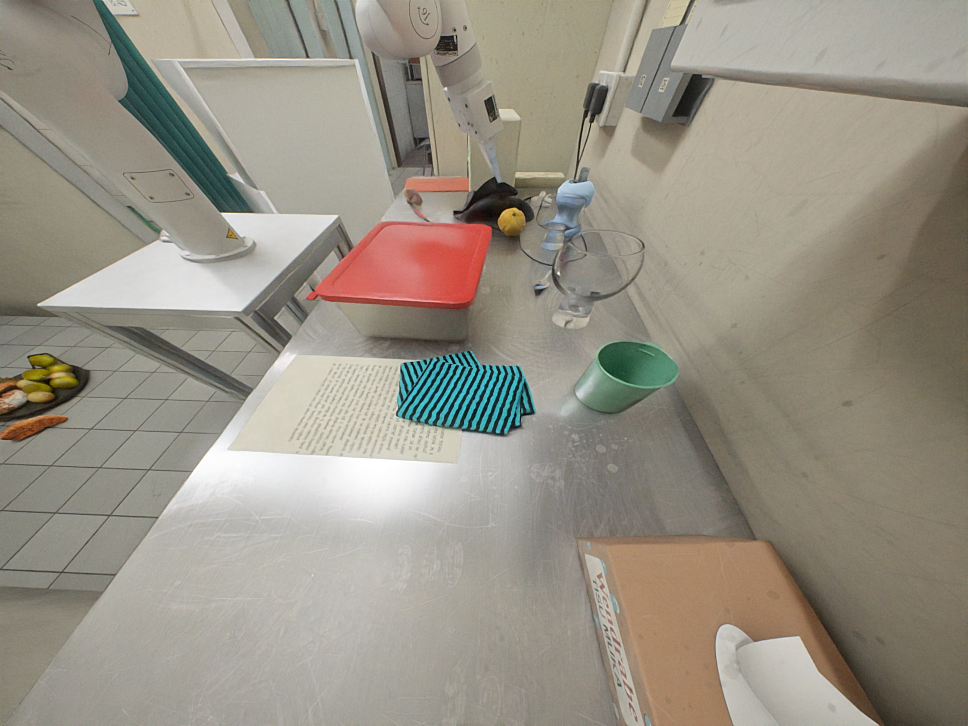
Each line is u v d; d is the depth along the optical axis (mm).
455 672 193
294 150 1085
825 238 211
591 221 718
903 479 165
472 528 251
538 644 202
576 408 337
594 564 207
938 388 154
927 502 156
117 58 362
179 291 437
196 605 216
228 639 203
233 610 214
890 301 175
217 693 186
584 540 226
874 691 172
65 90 307
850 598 185
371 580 226
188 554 238
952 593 146
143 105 1107
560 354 398
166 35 1610
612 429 318
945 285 154
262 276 468
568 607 216
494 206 663
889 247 176
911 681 158
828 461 201
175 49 1659
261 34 1705
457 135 897
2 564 882
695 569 179
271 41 2218
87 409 1266
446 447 303
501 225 607
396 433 314
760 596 170
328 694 186
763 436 249
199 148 1320
